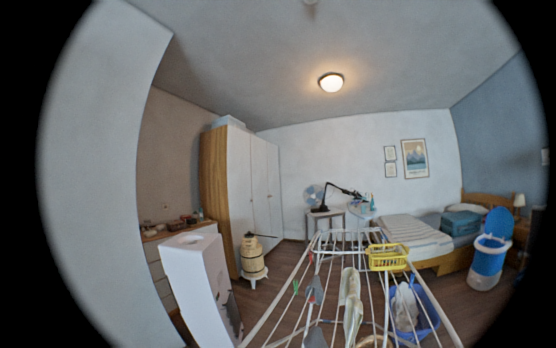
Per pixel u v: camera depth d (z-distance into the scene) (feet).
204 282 1.730
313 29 2.850
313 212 6.595
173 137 4.803
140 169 3.437
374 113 8.072
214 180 5.504
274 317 2.983
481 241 2.061
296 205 9.364
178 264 1.703
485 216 3.159
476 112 3.794
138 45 1.414
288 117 8.708
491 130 2.980
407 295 2.433
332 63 4.191
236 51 3.397
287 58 3.954
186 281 1.675
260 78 4.865
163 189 4.239
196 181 5.800
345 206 8.300
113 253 1.035
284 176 9.818
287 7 2.185
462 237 2.884
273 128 10.419
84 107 0.757
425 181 6.656
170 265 1.671
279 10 2.255
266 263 6.434
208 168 5.693
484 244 1.980
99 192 1.062
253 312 3.145
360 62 4.014
